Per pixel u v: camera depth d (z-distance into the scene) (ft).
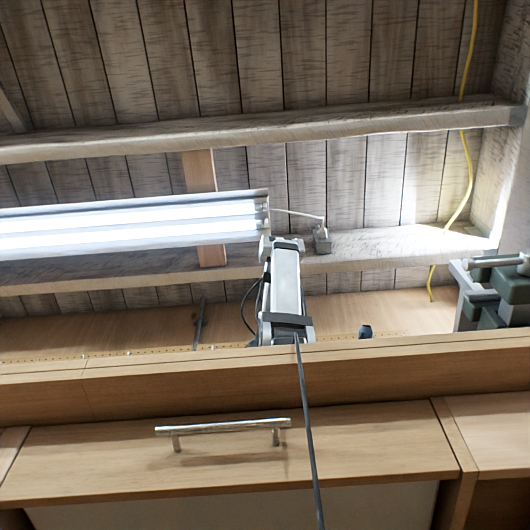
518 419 1.886
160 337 5.504
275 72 4.641
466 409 1.951
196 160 4.363
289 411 2.014
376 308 5.694
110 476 1.793
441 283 6.014
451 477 1.729
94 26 4.402
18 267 5.329
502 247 4.866
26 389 1.949
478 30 4.492
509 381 1.995
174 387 1.965
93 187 5.250
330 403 2.038
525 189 4.528
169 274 4.940
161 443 1.914
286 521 1.943
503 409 1.936
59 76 4.610
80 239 4.487
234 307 5.945
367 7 4.363
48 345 5.530
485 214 5.085
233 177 5.200
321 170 5.183
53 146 4.205
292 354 1.959
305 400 1.598
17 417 2.035
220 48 4.518
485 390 2.020
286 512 1.909
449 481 1.854
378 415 1.958
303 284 5.969
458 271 4.030
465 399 1.999
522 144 4.295
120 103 4.756
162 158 5.065
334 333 5.324
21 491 1.764
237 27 4.425
